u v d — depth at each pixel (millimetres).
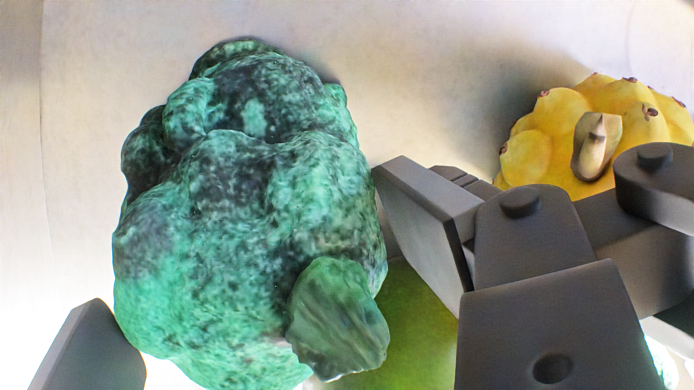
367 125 140
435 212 61
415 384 110
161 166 104
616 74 134
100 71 125
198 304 74
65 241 156
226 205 82
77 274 165
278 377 87
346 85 134
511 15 124
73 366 64
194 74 120
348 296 68
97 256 160
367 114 139
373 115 139
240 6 119
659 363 176
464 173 80
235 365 82
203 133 94
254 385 86
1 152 107
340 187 84
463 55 130
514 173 112
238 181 85
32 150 128
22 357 132
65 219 151
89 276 165
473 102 138
